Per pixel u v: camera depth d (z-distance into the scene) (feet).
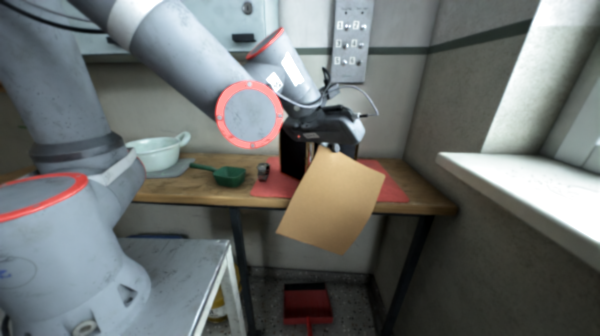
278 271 3.829
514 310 1.218
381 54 2.265
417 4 2.057
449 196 1.819
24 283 0.670
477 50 1.556
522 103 1.346
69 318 0.780
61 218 0.703
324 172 1.665
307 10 2.152
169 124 2.812
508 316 1.253
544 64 1.245
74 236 0.744
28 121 0.887
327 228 1.810
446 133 1.885
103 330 0.847
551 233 0.792
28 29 0.784
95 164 1.017
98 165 1.028
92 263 0.811
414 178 2.181
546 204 0.871
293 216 1.785
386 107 2.497
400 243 2.719
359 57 2.234
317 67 2.373
